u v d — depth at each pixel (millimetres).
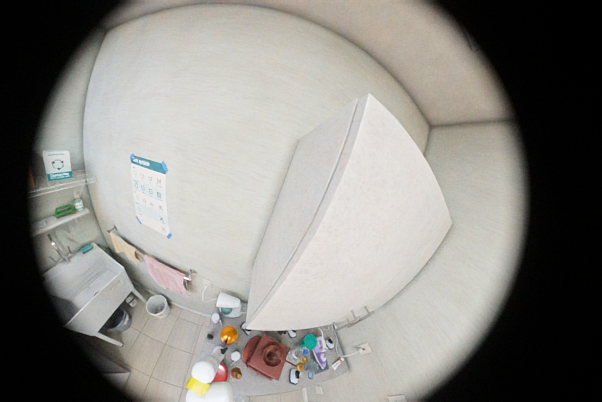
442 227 190
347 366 271
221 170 378
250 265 539
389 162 97
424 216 141
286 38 218
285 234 209
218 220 440
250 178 396
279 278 163
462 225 170
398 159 96
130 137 269
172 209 406
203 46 196
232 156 366
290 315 206
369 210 114
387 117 80
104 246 414
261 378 213
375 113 79
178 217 421
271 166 389
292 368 287
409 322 209
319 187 137
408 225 138
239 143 354
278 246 226
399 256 172
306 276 143
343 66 266
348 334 455
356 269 155
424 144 387
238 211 433
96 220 354
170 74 217
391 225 130
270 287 183
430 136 355
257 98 307
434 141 333
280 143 365
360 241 130
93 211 326
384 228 129
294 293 160
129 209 379
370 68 260
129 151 288
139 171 327
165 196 383
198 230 450
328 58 254
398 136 87
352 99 317
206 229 450
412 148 92
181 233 450
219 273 555
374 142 89
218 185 394
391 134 86
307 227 137
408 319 223
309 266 135
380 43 156
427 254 235
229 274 560
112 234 346
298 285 150
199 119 308
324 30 197
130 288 411
